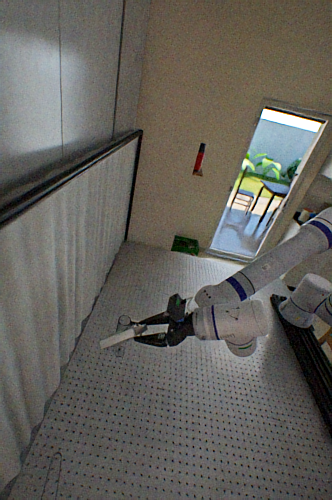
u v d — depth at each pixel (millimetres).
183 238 3536
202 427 893
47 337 698
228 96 2603
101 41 695
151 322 774
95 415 852
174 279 1601
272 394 1063
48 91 492
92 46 644
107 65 785
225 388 1040
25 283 512
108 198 1077
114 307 1287
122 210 1531
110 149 810
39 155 513
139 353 1092
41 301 603
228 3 1147
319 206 3151
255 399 1027
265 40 2328
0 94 369
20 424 651
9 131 407
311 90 2503
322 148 2786
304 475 836
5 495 764
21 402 636
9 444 582
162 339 670
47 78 479
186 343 1199
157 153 1552
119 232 1620
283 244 870
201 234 3562
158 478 747
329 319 1217
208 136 2836
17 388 590
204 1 1151
